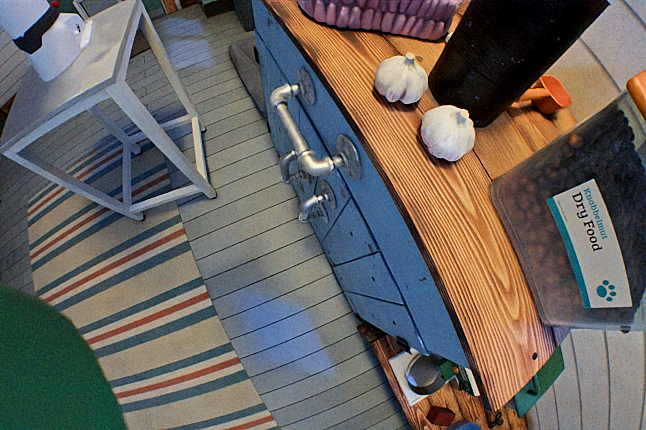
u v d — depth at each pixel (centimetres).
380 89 22.7
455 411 58.0
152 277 91.3
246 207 102.7
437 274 19.9
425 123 20.8
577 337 36.1
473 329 18.2
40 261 86.9
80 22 34.7
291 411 79.4
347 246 54.6
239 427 75.3
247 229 100.1
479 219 21.2
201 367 82.3
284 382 83.2
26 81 33.7
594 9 6.4
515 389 16.2
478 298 19.0
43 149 106.6
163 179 104.0
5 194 95.6
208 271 94.3
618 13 11.0
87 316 82.7
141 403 73.8
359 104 24.1
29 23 20.1
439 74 22.1
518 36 12.2
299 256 98.1
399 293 35.4
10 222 90.8
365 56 26.5
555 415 40.7
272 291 93.6
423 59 27.2
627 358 20.1
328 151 41.5
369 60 26.3
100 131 111.1
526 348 17.5
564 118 27.5
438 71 22.2
